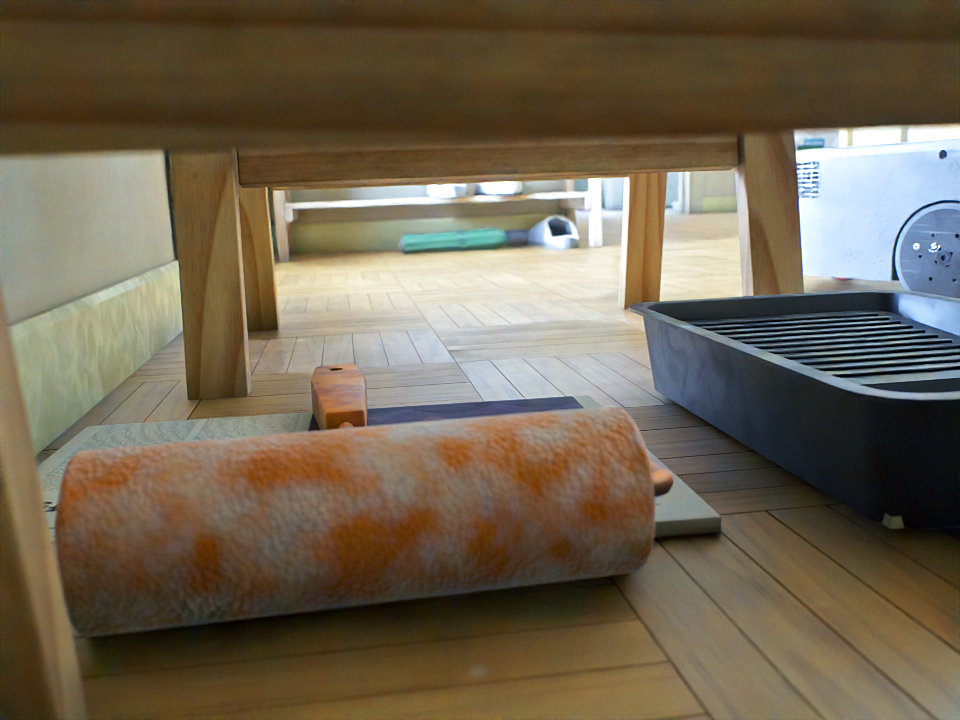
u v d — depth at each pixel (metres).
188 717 0.231
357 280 1.422
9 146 0.155
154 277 0.808
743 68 0.169
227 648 0.266
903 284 0.891
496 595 0.294
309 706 0.233
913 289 0.883
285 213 1.888
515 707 0.229
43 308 0.528
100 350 0.614
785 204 0.659
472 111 0.164
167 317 0.852
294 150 0.617
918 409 0.310
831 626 0.265
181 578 0.256
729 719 0.221
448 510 0.268
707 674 0.241
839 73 0.172
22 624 0.189
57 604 0.203
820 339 0.522
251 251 0.884
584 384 0.604
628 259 0.945
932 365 0.466
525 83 0.164
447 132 0.165
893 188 0.888
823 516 0.351
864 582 0.293
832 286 1.097
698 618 0.273
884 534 0.331
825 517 0.350
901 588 0.287
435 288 1.254
